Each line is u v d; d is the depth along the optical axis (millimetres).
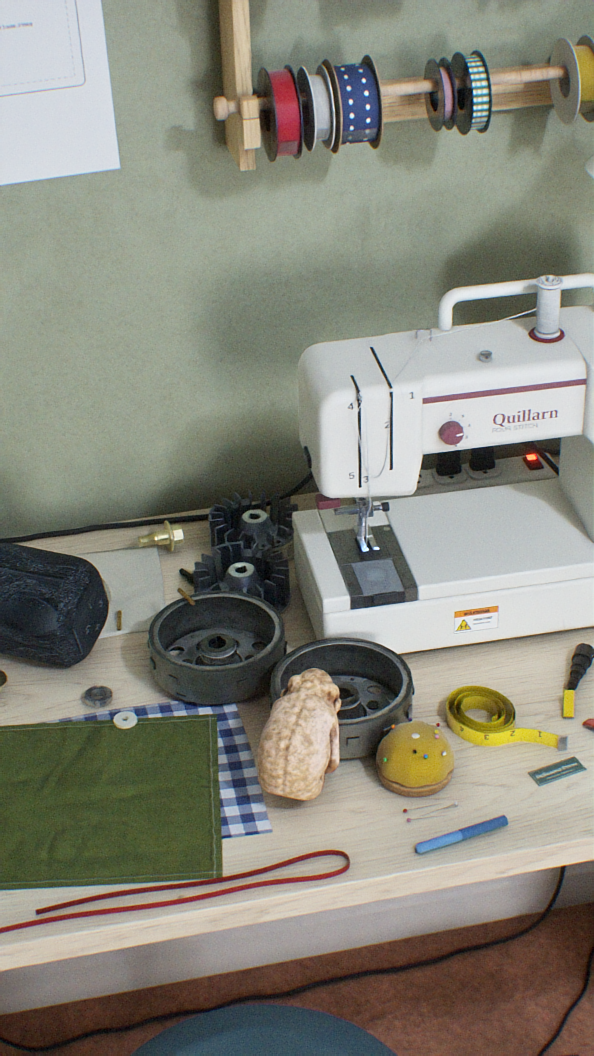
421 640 1770
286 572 1853
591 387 1681
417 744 1606
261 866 1549
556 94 1803
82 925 1497
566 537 1798
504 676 1757
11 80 1734
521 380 1672
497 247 1953
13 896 1527
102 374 1928
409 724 1629
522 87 1842
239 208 1860
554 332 1713
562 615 1787
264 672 1723
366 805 1609
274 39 1772
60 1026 2371
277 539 1922
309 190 1867
